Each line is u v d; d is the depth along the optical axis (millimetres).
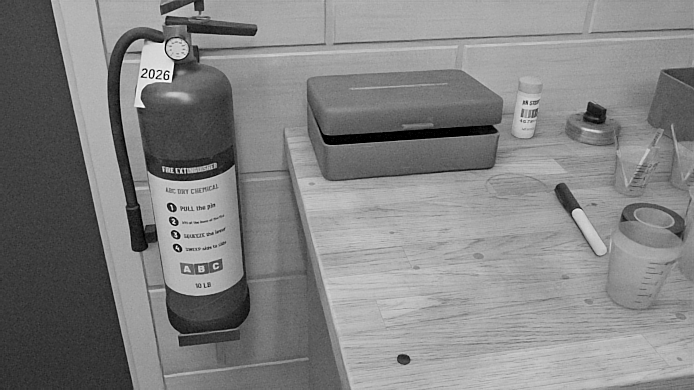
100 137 907
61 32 840
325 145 771
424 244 675
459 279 623
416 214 729
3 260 1038
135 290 1049
